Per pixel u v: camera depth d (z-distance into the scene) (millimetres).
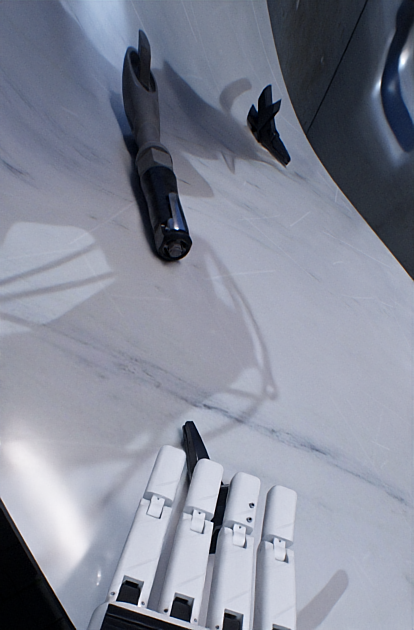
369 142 732
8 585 845
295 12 803
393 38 709
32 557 209
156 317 309
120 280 307
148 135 364
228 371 321
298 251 458
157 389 282
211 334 329
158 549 154
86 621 205
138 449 257
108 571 219
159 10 505
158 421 272
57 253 291
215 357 321
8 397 231
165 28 505
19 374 240
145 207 362
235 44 599
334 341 410
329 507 313
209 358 317
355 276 506
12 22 362
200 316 332
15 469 218
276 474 302
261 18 657
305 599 270
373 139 727
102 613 124
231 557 162
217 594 149
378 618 294
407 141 712
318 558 289
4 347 242
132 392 272
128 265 318
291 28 808
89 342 272
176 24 521
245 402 316
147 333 298
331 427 352
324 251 494
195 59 530
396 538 337
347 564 299
